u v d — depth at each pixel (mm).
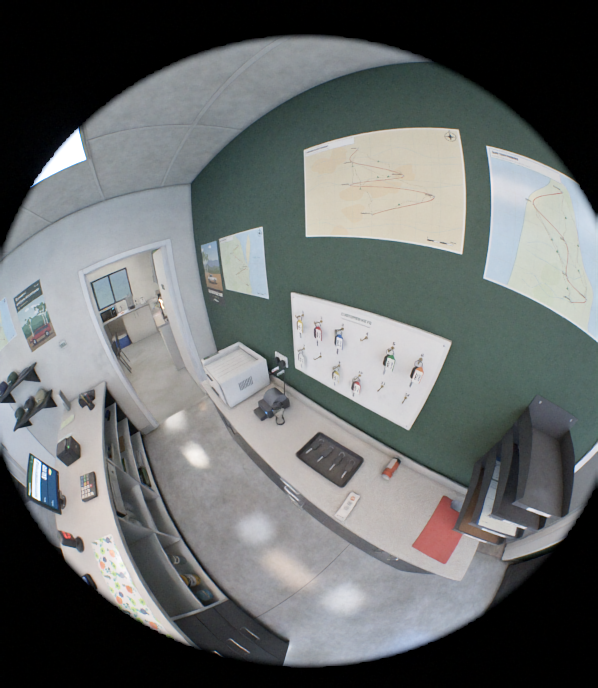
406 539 478
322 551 945
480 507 289
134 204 926
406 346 612
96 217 689
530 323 279
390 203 437
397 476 771
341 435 1027
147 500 1005
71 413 823
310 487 769
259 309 1200
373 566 767
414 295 534
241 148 656
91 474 490
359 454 912
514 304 305
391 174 377
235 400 1204
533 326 273
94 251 833
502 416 412
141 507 765
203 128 438
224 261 1278
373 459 877
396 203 425
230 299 1451
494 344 391
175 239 1427
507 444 358
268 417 1133
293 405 1236
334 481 787
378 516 608
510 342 347
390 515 600
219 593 470
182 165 796
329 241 657
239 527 1103
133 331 3830
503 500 230
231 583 618
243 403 1247
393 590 518
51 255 448
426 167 296
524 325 297
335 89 221
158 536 638
